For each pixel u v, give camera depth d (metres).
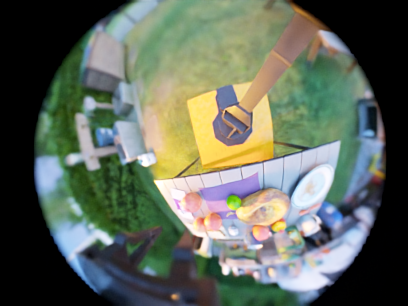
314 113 0.461
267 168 0.204
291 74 0.418
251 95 0.133
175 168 1.166
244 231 0.333
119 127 0.764
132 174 1.346
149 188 1.654
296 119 0.579
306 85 0.400
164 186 0.342
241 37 0.379
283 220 0.234
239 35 0.372
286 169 0.188
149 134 1.106
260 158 0.367
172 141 1.036
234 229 0.302
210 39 0.459
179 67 0.671
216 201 0.290
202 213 0.342
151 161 1.134
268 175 0.209
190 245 0.052
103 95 0.708
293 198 0.191
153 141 1.128
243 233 0.343
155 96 0.866
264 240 0.760
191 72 0.678
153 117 0.989
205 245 1.032
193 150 1.008
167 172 1.239
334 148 0.112
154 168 1.331
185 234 0.082
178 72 0.699
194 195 0.265
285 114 0.610
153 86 0.822
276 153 0.762
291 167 0.182
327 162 0.134
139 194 1.371
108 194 0.784
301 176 0.179
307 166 0.164
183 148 1.020
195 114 0.373
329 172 0.127
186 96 0.797
